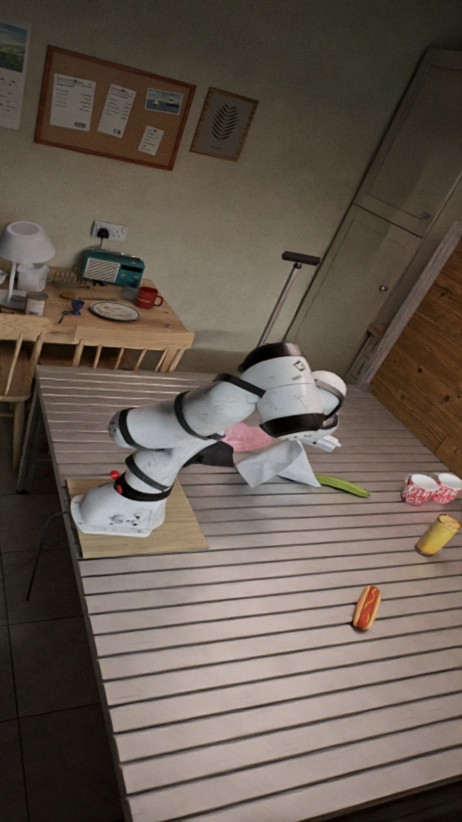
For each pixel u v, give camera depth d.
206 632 1.245
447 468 2.132
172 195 2.728
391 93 2.704
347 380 2.989
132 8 2.186
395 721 1.174
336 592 1.445
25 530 2.224
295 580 1.445
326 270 3.149
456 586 1.578
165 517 1.510
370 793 1.037
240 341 3.464
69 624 1.920
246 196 2.841
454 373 2.134
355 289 2.942
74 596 2.021
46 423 1.780
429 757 1.125
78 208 2.639
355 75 2.599
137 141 2.509
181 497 1.596
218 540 1.500
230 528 1.551
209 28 2.305
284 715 1.125
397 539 1.692
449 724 1.200
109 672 1.111
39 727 1.617
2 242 2.137
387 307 2.772
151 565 1.369
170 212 2.782
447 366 2.165
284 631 1.306
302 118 2.660
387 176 2.769
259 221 2.956
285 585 1.422
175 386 2.159
